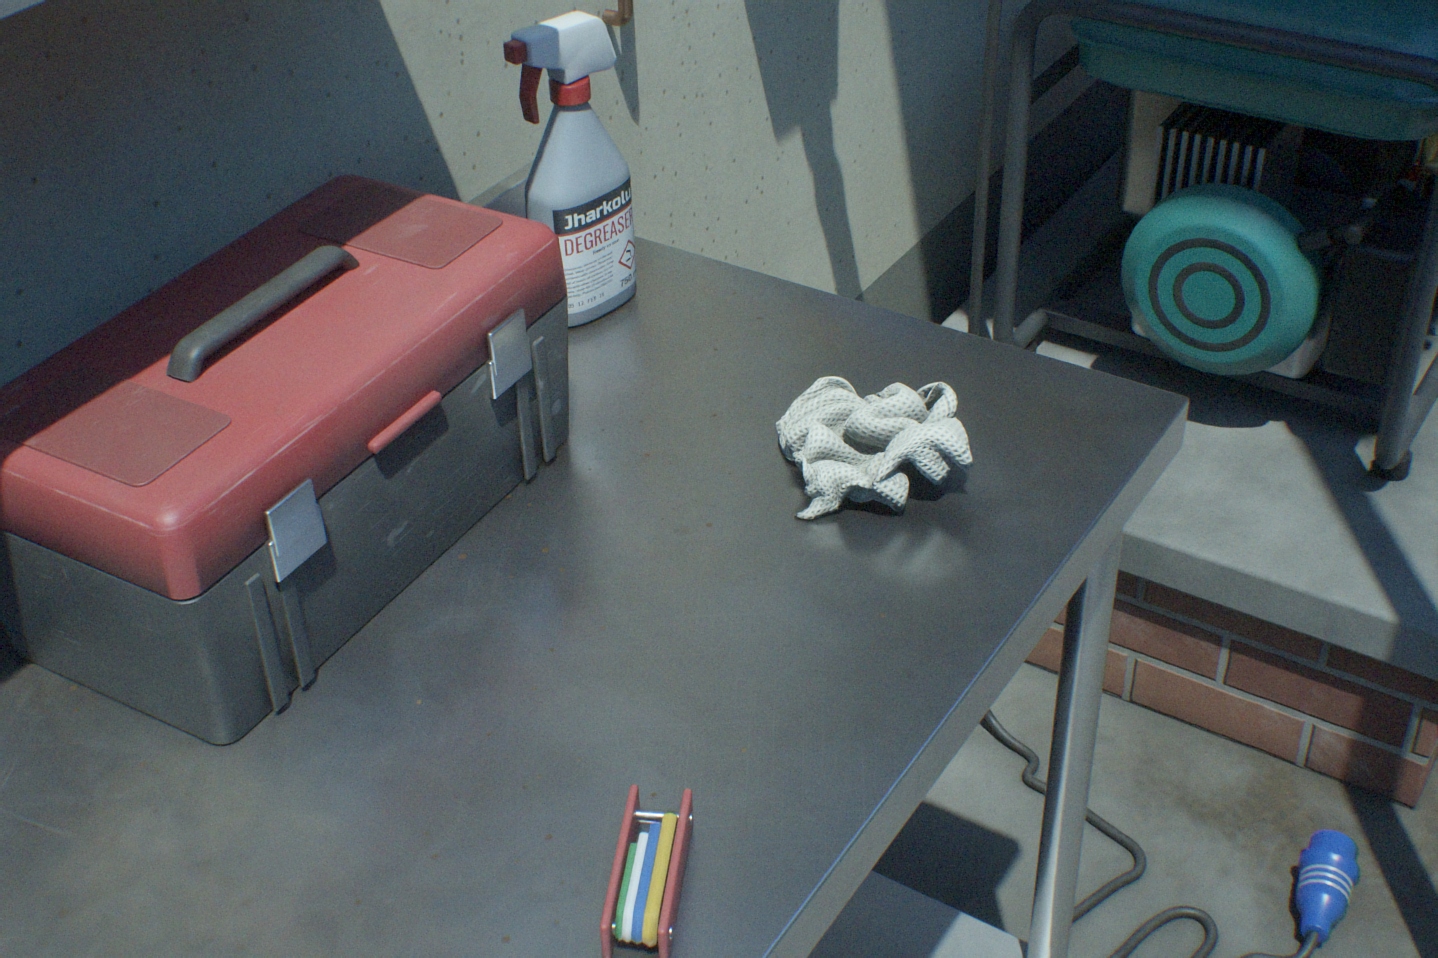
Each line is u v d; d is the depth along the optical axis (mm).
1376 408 2281
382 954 962
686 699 1116
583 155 1415
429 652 1161
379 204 1286
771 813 1035
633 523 1265
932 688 1116
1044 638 2382
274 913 988
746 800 1044
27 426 1066
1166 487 2240
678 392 1401
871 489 1242
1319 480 2240
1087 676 1494
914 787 1079
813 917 995
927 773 1093
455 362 1183
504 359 1223
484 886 998
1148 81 2141
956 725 1113
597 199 1435
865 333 1462
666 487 1299
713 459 1325
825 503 1255
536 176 1422
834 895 1014
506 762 1077
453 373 1184
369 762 1081
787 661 1141
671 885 958
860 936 1784
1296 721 2214
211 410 1073
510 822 1037
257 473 1040
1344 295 2131
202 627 1034
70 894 1004
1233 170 2179
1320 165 2352
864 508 1270
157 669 1077
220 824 1044
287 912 988
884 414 1300
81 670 1133
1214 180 2230
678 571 1219
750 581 1208
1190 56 2088
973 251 1952
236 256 1234
